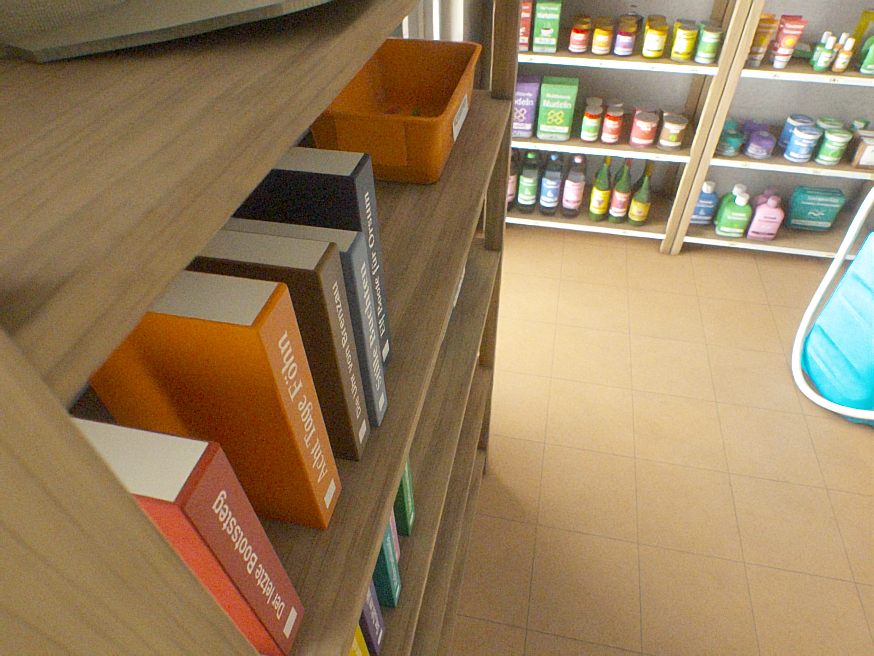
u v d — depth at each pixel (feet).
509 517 5.602
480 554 5.333
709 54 6.814
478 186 2.480
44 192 0.438
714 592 5.061
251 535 0.894
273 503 1.284
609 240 9.015
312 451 1.168
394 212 2.332
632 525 5.532
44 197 0.433
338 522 1.347
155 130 0.517
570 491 5.805
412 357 1.737
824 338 6.677
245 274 1.064
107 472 0.393
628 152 7.745
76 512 0.368
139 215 0.414
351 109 2.821
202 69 0.630
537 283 8.243
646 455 6.112
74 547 0.371
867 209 5.760
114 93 0.582
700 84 8.035
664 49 7.271
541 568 5.232
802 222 8.435
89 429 0.774
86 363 0.373
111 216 0.412
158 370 0.996
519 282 8.262
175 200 0.441
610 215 8.677
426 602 3.397
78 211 0.418
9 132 0.517
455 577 4.727
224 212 0.509
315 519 1.297
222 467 0.776
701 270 8.444
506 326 7.590
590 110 7.592
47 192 0.438
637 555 5.314
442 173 2.566
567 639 4.791
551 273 8.411
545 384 6.849
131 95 0.578
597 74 8.386
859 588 5.071
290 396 1.020
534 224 8.851
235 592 0.884
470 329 3.328
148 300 0.425
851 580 5.124
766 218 8.120
